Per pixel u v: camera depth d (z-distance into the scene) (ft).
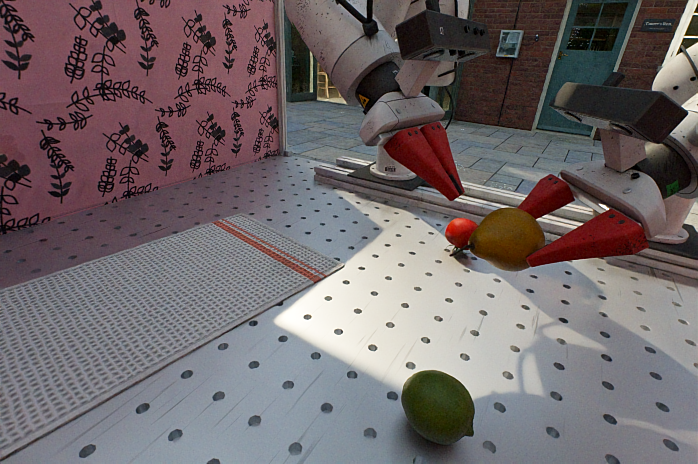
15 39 1.937
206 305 1.632
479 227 1.142
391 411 1.211
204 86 2.986
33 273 1.796
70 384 1.226
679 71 1.762
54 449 1.041
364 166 3.255
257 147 3.700
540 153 15.354
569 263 2.177
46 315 1.519
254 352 1.412
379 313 1.664
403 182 2.908
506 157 14.378
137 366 1.308
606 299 1.873
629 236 0.920
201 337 1.454
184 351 1.383
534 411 1.241
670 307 1.829
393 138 1.102
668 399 1.317
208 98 3.050
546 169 13.099
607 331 1.637
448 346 1.498
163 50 2.621
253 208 2.658
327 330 1.544
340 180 3.171
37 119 2.111
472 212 2.657
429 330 1.579
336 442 1.105
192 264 1.927
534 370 1.406
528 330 1.614
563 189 1.231
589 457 1.106
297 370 1.344
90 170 2.428
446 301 1.811
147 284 1.749
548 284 1.958
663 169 1.009
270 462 1.041
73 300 1.614
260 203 2.750
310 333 1.522
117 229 2.255
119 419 1.134
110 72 2.368
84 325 1.479
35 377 1.243
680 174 1.004
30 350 1.347
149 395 1.216
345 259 2.078
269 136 3.806
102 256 1.969
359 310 1.693
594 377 1.391
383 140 1.082
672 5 15.597
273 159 3.862
